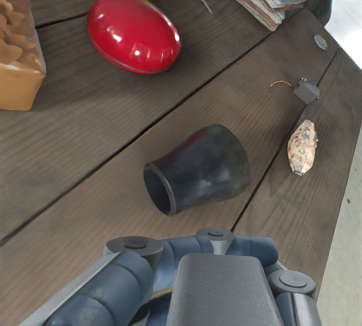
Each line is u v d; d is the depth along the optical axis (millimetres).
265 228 434
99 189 316
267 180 483
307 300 119
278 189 489
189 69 485
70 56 364
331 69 857
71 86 347
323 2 2424
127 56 390
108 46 382
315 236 494
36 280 251
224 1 653
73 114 334
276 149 533
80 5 407
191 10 562
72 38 377
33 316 69
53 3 382
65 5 392
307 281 133
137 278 96
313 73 770
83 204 300
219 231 141
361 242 1666
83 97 351
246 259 58
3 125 287
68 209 289
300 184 531
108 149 341
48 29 362
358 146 2181
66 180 300
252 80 584
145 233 325
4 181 268
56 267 264
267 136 534
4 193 264
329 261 1433
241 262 56
